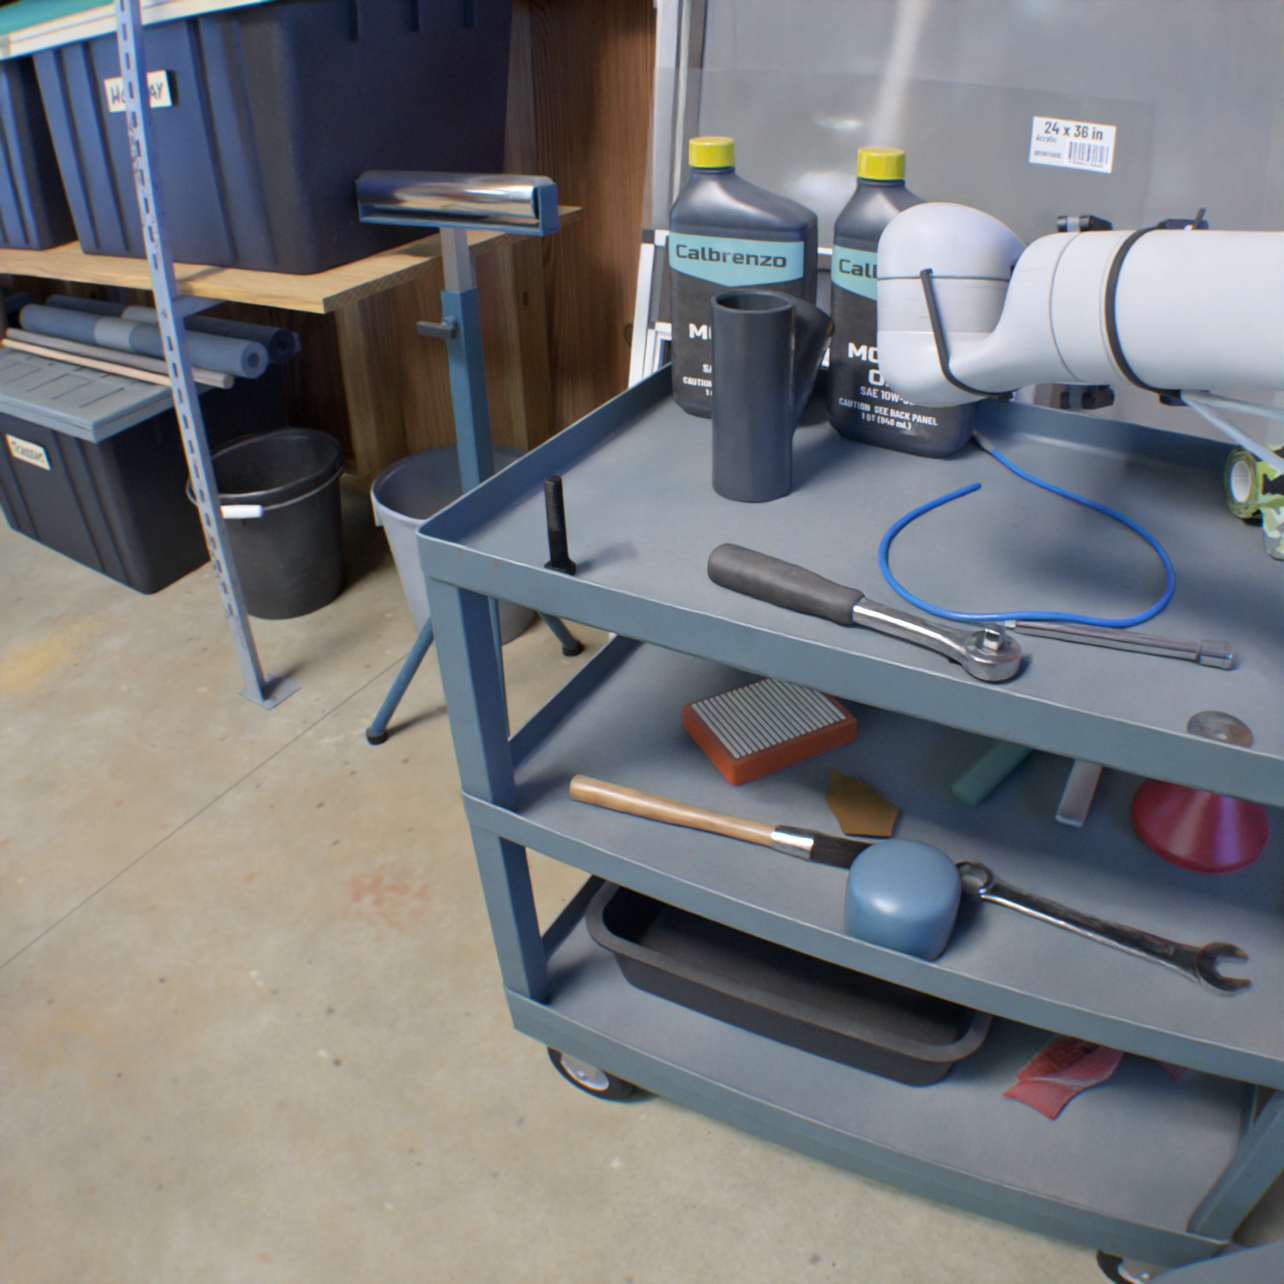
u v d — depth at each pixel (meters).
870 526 0.730
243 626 1.538
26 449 1.828
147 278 1.334
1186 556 0.686
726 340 0.712
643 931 0.969
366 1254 0.807
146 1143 0.882
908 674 0.535
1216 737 0.513
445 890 1.239
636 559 0.693
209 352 1.756
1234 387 0.392
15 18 1.414
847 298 0.802
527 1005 0.874
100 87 1.298
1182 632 0.605
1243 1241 0.779
